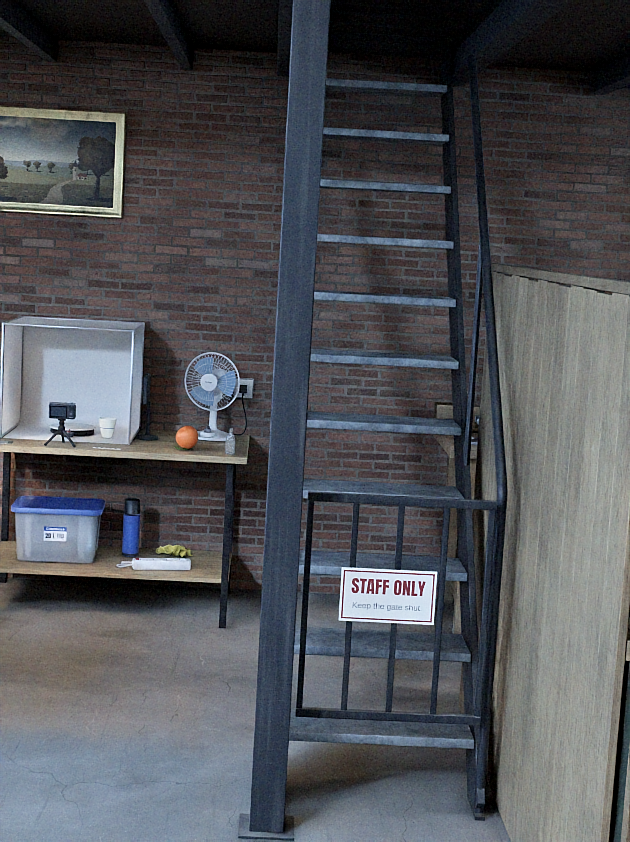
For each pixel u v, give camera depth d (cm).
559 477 367.2
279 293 386.8
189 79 651.8
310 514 411.8
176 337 667.5
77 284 663.2
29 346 661.5
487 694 423.6
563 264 667.5
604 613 312.9
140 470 675.5
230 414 673.2
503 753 426.2
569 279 367.6
